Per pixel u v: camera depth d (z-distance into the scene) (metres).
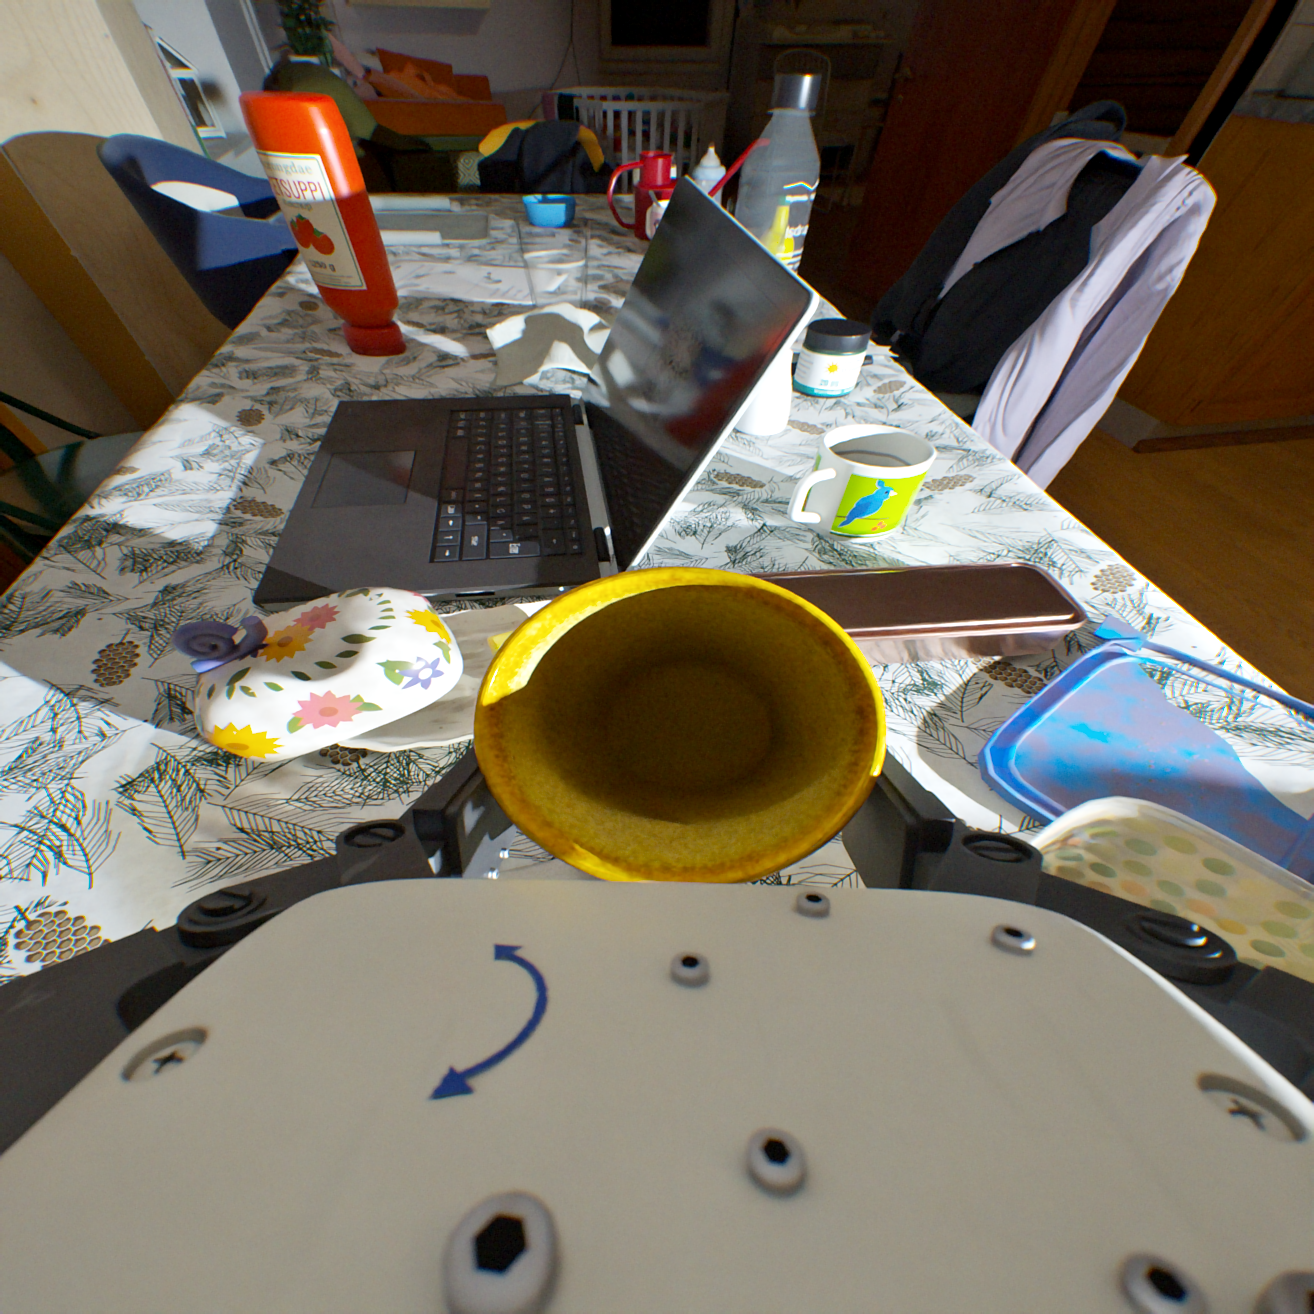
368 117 2.492
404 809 0.328
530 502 0.515
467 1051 0.051
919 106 2.647
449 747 0.357
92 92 1.276
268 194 1.291
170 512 0.520
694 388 0.395
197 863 0.305
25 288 1.513
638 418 0.481
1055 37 2.180
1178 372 1.936
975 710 0.382
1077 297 1.035
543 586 0.444
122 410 1.772
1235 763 0.356
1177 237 0.959
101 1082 0.052
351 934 0.069
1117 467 2.015
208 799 0.331
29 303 1.515
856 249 3.164
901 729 0.371
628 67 5.119
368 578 0.441
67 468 1.091
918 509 0.543
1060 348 1.087
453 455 0.569
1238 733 0.370
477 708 0.132
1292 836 0.324
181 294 1.571
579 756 0.185
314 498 0.515
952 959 0.064
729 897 0.076
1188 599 1.549
